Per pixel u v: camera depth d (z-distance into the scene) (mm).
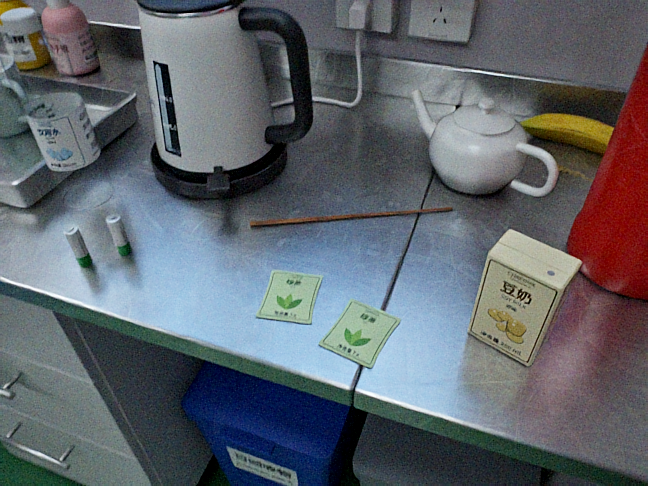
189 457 1076
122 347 769
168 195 657
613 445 406
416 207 629
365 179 674
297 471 960
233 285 540
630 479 392
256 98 617
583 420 422
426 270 551
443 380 452
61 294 535
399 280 541
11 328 701
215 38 548
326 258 567
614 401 434
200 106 585
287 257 570
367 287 535
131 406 827
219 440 993
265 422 893
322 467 907
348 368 463
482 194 646
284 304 515
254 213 627
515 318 438
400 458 840
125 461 913
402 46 800
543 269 403
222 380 954
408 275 546
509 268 413
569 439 410
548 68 746
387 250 575
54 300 537
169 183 652
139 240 595
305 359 471
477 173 603
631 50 694
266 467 1005
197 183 635
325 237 593
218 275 551
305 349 479
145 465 915
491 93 782
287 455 920
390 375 457
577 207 624
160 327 501
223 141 614
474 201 636
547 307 409
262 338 489
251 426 895
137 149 738
